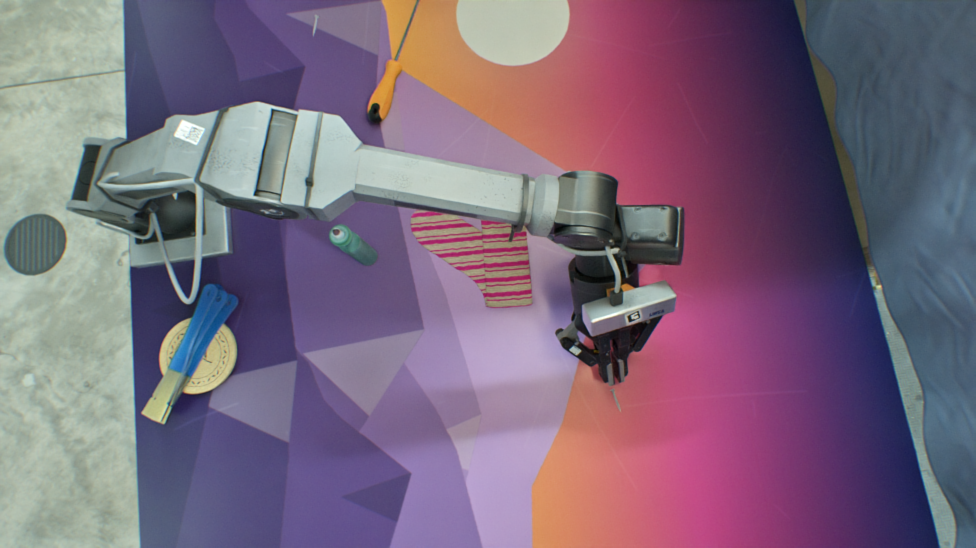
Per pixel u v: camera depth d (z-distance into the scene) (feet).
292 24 2.474
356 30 2.467
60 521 4.413
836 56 2.338
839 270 2.265
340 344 2.222
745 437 2.151
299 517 2.107
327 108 2.402
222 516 2.109
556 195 1.415
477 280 2.258
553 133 2.376
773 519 2.097
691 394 2.181
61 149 4.974
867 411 2.165
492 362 2.207
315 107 2.403
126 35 2.470
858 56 2.236
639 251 1.619
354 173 1.347
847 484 2.117
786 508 2.104
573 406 2.175
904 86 1.972
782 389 2.182
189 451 2.152
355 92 2.414
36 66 5.121
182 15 2.486
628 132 2.375
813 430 2.154
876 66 2.139
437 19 2.475
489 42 2.453
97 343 4.664
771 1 2.483
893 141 2.092
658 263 1.641
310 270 2.276
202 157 1.304
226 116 1.349
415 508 2.111
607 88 2.411
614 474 2.129
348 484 2.128
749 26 2.461
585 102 2.400
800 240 2.288
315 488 2.126
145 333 2.234
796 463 2.132
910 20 1.953
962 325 1.901
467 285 2.262
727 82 2.414
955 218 1.843
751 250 2.281
